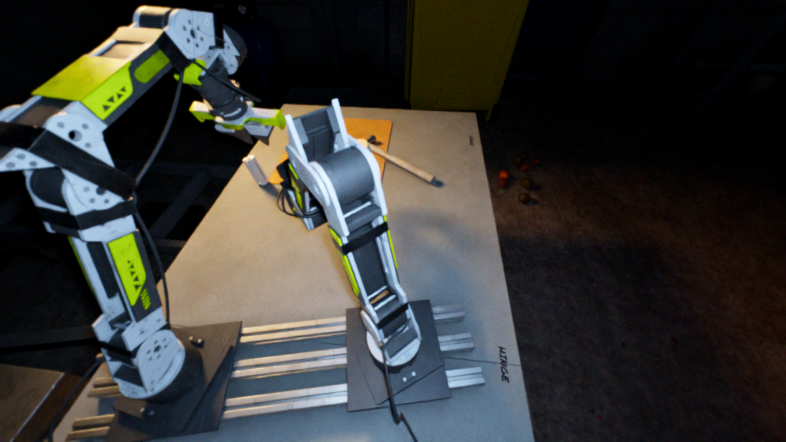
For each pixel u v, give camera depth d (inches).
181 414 18.69
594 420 44.56
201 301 25.98
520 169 83.44
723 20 99.91
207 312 25.29
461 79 88.00
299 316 24.95
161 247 54.98
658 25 103.02
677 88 116.90
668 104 108.47
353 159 11.40
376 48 119.48
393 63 123.32
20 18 97.30
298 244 30.04
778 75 104.46
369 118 46.48
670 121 100.65
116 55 13.38
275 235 30.87
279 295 26.27
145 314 15.89
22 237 58.48
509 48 80.64
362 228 15.07
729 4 96.52
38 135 10.46
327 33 117.18
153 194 79.30
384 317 16.30
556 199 76.18
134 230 14.60
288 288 26.72
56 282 61.59
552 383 47.95
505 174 79.19
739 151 88.90
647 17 101.62
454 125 44.80
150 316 16.36
